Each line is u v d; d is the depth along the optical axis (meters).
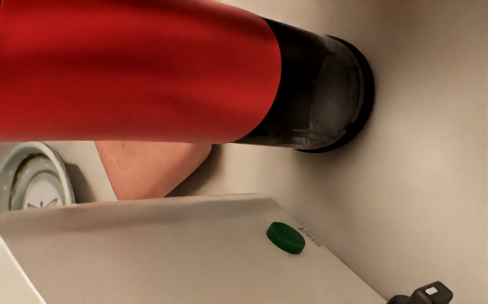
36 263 0.164
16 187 0.376
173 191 0.337
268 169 0.313
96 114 0.160
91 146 0.358
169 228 0.223
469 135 0.275
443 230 0.285
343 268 0.283
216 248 0.232
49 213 0.185
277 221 0.281
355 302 0.264
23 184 0.375
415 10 0.275
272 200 0.295
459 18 0.268
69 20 0.134
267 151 0.312
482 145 0.273
